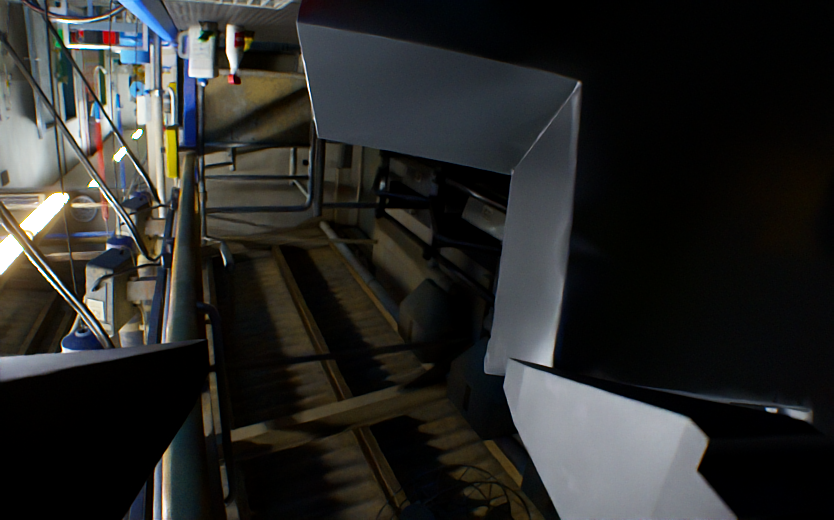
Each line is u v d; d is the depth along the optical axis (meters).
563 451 0.111
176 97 3.290
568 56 0.158
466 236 2.601
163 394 0.110
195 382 0.127
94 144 9.556
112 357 0.091
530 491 2.088
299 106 3.164
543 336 0.152
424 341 2.956
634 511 0.085
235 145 3.079
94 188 4.737
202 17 1.724
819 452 0.073
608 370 0.142
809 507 0.063
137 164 2.202
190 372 0.123
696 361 0.145
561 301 0.145
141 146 10.898
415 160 2.687
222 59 4.212
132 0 1.011
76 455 0.079
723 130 0.161
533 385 0.127
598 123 0.155
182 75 3.394
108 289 1.491
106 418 0.088
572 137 0.158
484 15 0.157
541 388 0.123
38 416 0.070
